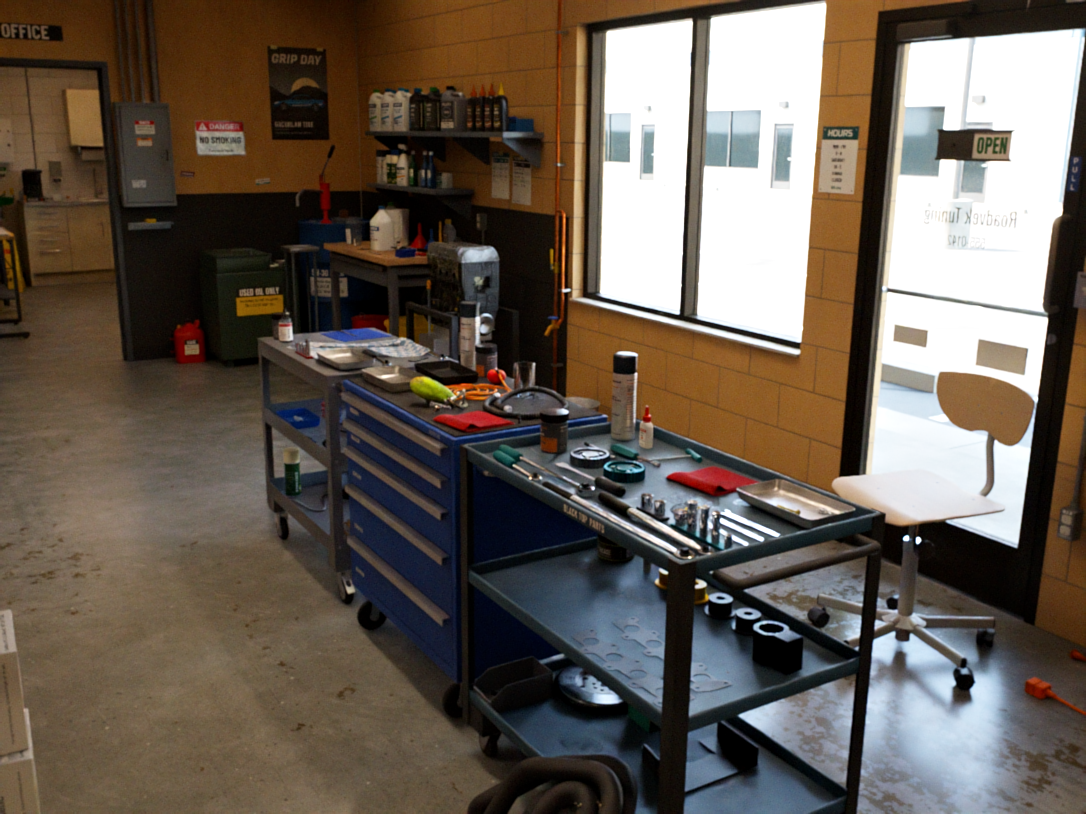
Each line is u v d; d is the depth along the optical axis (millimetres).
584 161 5882
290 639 3583
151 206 7722
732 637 2484
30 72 11623
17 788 2124
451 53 6928
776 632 2392
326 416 3665
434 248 6331
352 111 8347
